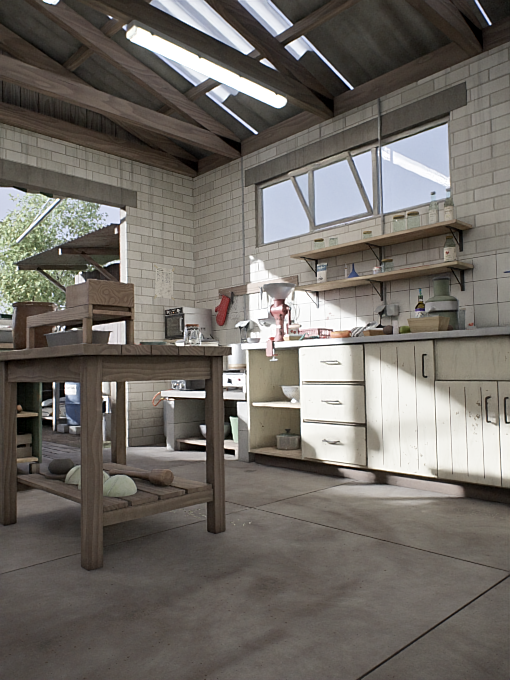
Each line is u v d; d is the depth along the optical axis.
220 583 1.790
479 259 3.493
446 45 3.700
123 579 1.841
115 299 2.035
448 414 2.883
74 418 6.238
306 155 4.576
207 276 5.505
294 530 2.358
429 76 3.784
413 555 2.021
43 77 3.870
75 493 2.209
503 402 2.680
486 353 2.765
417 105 3.840
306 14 3.844
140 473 2.421
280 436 3.947
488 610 1.559
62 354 2.037
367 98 4.154
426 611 1.560
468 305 3.542
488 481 2.725
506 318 3.363
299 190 4.424
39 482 2.445
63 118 4.763
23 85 3.810
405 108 3.908
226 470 3.784
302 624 1.494
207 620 1.529
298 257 4.351
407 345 3.066
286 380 4.307
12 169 4.413
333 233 4.358
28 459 3.750
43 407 7.270
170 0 3.953
